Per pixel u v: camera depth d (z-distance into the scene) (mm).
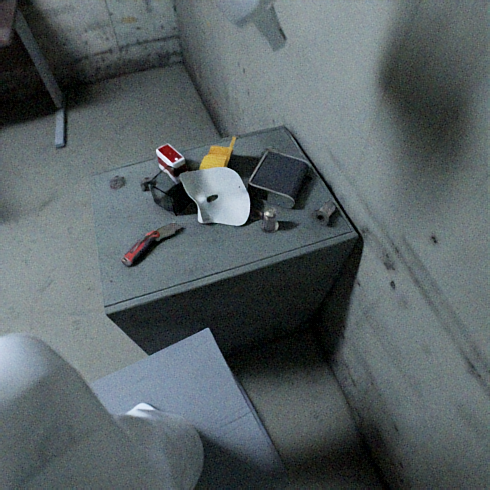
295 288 911
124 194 852
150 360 579
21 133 2166
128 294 694
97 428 207
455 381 584
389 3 481
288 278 832
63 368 236
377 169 654
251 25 1041
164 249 755
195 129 2107
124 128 2140
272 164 842
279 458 1092
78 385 232
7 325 1389
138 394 546
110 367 1291
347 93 669
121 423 320
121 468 191
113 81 2496
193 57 2157
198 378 561
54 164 1968
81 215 1732
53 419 188
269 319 1073
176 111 2227
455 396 594
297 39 791
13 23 1543
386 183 639
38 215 1741
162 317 775
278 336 1315
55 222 1710
